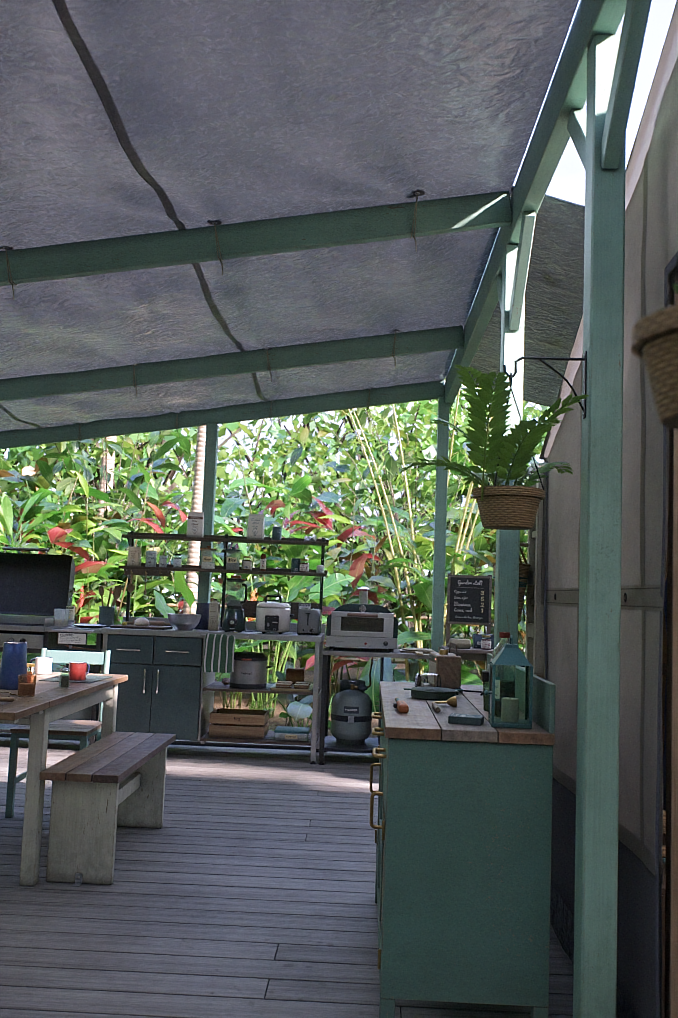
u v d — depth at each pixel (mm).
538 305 5130
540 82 3059
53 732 4733
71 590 7032
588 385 2428
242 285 4534
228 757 6641
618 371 2417
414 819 2431
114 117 2875
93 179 3262
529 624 4053
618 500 2386
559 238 4226
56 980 2802
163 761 4638
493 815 2426
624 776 2628
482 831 2423
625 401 2766
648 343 940
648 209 2584
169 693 6557
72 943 3095
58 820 3741
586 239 2512
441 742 2447
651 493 2478
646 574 2494
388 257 4429
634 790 2539
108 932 3207
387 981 2397
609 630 2357
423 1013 2674
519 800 2428
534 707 2652
